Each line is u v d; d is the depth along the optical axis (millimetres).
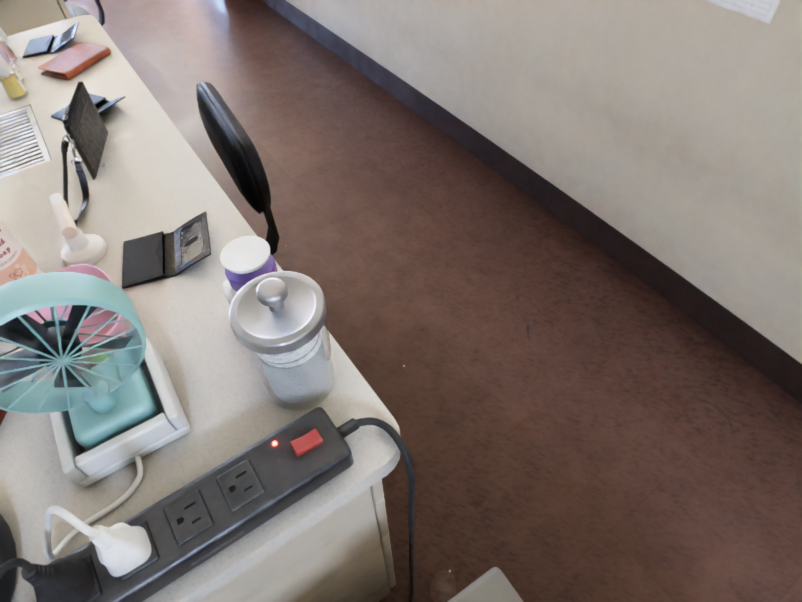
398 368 1383
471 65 1759
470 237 1693
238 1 3011
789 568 1046
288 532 412
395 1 1944
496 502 1154
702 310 1422
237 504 387
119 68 909
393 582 954
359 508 542
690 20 1094
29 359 353
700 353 1389
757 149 1103
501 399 1317
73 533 401
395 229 1725
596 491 1163
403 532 1117
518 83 1615
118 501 417
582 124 1480
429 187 1861
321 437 417
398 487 1180
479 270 1600
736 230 1233
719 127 1152
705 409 1284
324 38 2566
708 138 1186
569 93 1466
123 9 2998
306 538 507
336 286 1571
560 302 1513
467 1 1630
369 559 717
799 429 1241
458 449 1235
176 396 472
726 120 1131
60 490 429
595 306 1501
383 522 640
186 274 584
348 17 2286
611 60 1303
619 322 1462
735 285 1303
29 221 650
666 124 1259
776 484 1158
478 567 1069
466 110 1899
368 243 1686
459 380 1355
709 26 1067
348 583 739
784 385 1307
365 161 1968
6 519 414
